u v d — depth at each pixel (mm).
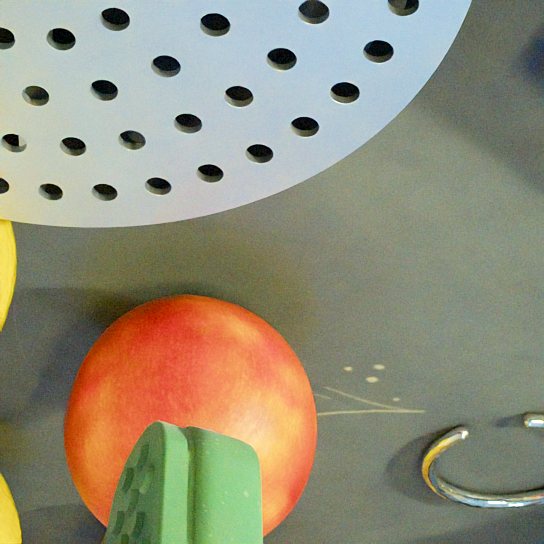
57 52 207
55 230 299
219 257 304
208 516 96
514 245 290
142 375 268
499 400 355
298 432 280
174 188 237
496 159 265
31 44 205
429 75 205
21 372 362
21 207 245
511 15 228
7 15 199
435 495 415
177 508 96
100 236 300
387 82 208
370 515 433
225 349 274
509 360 336
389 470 400
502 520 432
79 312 330
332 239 294
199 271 309
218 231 295
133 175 234
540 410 359
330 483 411
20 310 332
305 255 300
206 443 103
